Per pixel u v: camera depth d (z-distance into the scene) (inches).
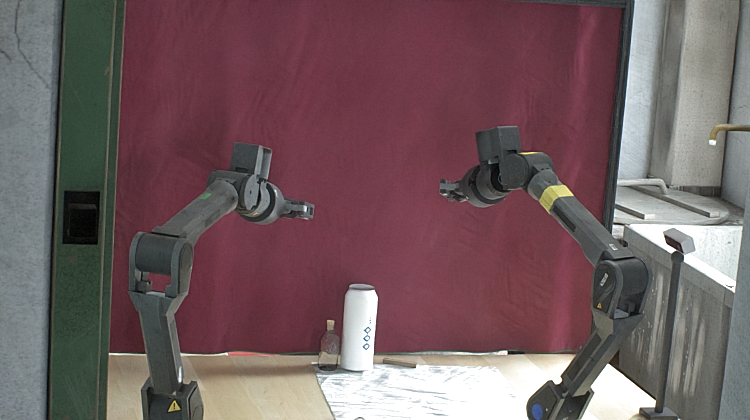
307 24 139.07
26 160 59.57
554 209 114.87
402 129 142.73
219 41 137.53
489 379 141.60
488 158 119.43
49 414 61.74
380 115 142.10
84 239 60.48
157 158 138.26
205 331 141.94
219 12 137.08
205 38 137.40
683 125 240.61
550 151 146.98
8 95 58.93
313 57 139.90
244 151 116.41
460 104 143.90
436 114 143.29
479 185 120.68
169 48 136.69
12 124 59.18
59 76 59.98
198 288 141.19
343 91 141.28
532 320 149.83
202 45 137.49
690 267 191.41
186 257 104.92
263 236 142.07
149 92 136.91
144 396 109.12
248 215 117.99
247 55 138.38
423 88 142.41
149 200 138.75
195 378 135.99
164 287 140.97
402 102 142.26
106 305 63.52
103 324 63.64
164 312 104.72
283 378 137.84
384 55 141.18
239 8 137.27
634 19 244.02
